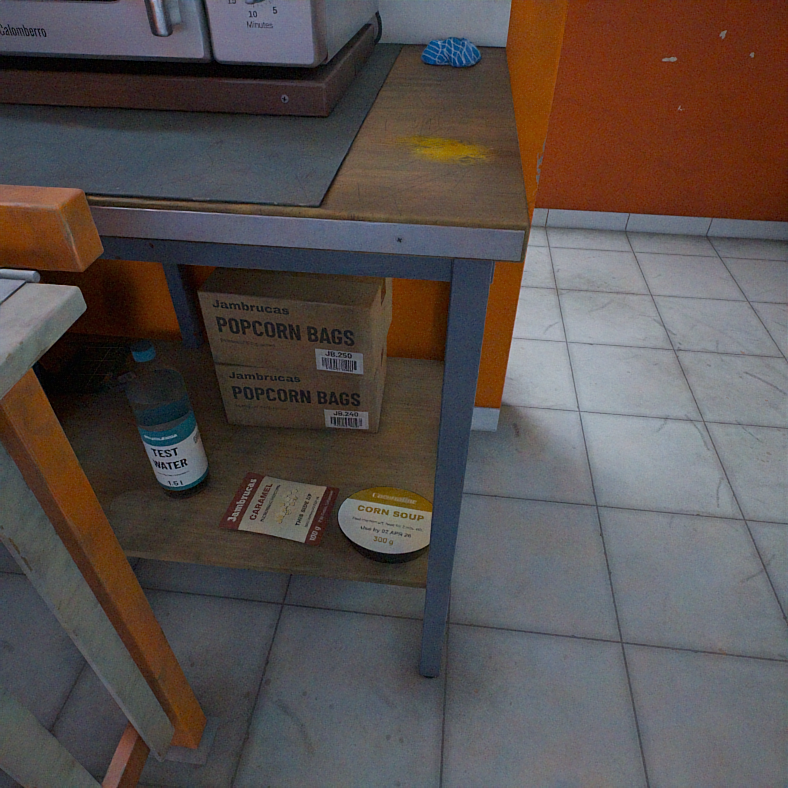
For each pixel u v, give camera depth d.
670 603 1.147
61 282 1.371
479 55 0.853
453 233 0.457
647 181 2.275
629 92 2.086
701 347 1.794
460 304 0.535
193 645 1.076
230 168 0.522
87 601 0.620
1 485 0.483
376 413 1.121
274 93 0.629
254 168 0.522
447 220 0.454
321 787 0.907
